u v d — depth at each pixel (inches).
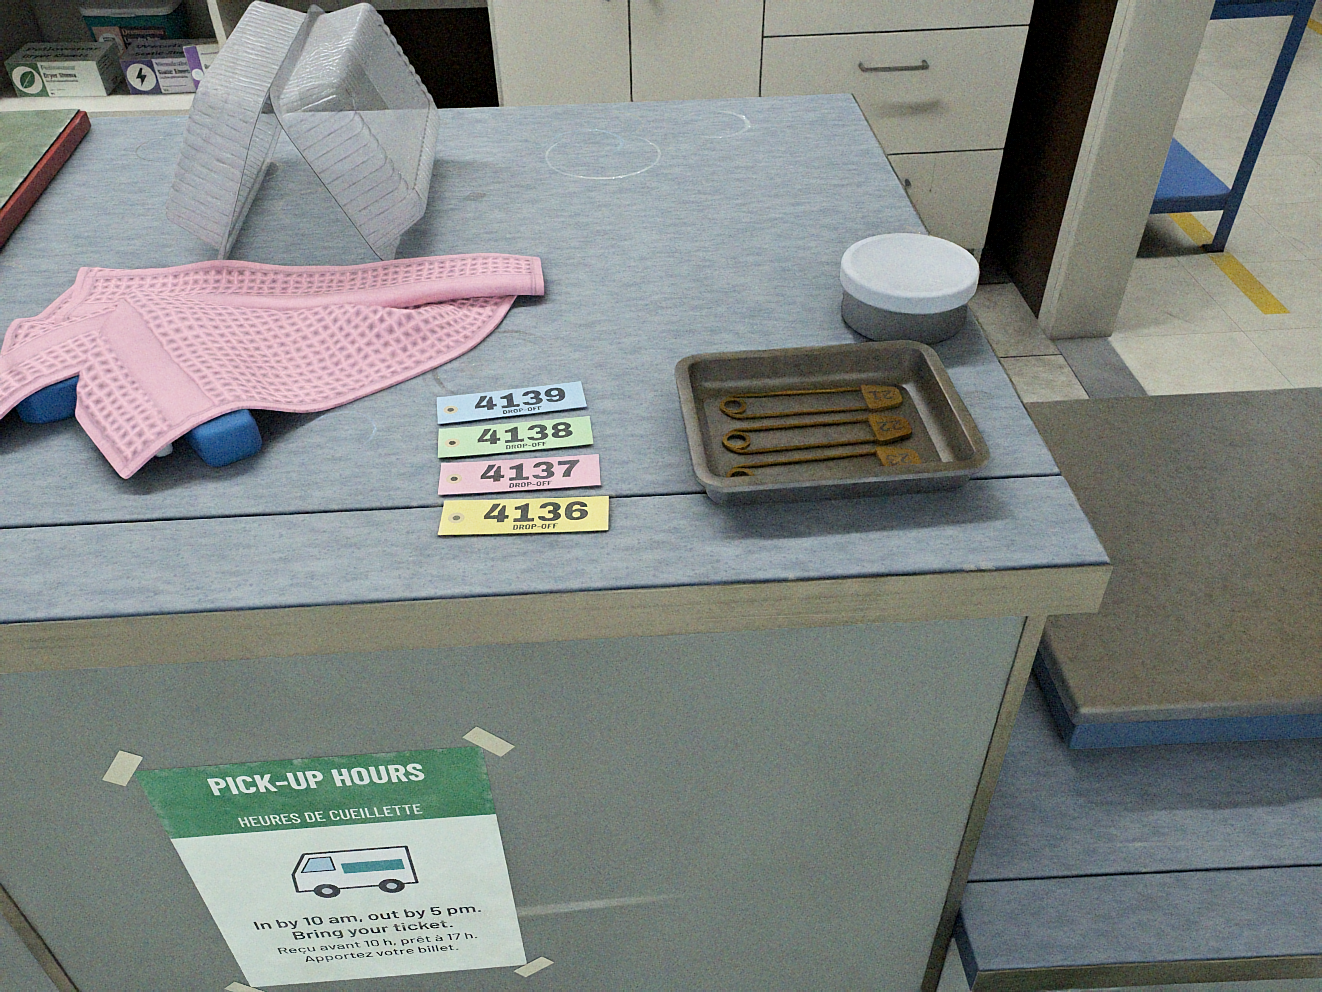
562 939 33.43
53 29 98.76
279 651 21.89
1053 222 94.63
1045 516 22.80
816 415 25.45
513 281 29.78
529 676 25.63
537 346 28.28
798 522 22.77
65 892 30.08
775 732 27.55
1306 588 39.41
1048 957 32.64
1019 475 23.91
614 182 36.03
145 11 92.05
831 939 34.40
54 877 29.60
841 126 39.37
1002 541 22.22
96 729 25.88
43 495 23.86
